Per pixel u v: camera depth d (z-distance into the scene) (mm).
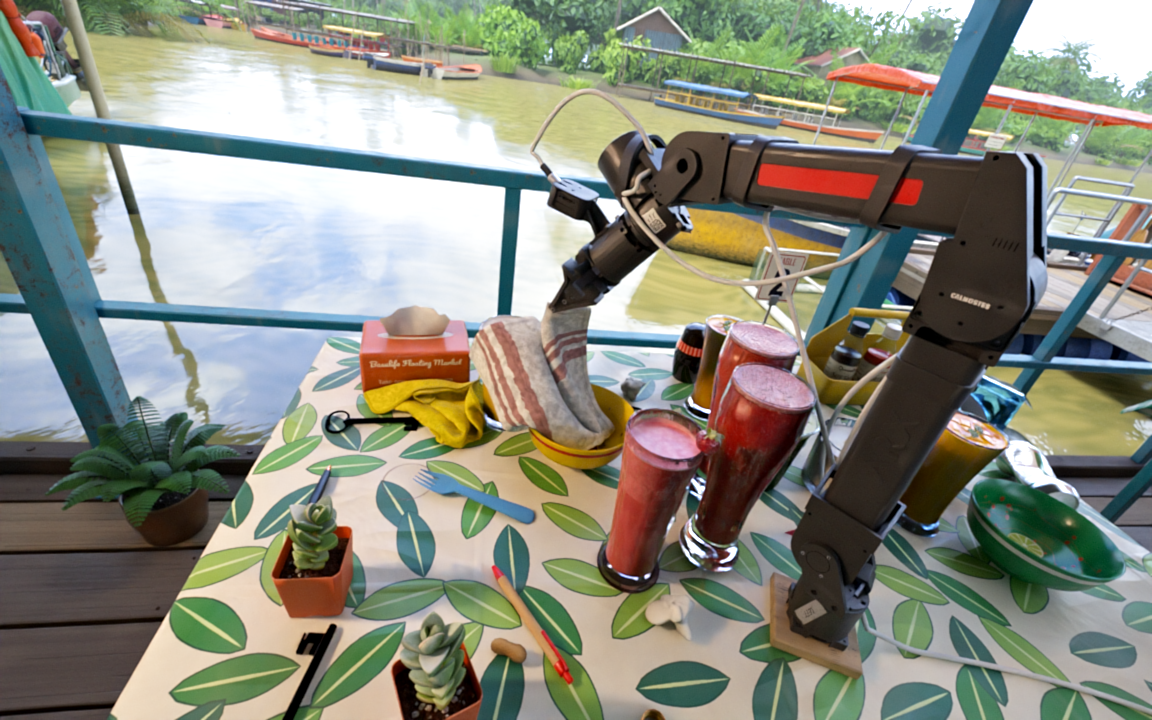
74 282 1144
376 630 466
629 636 495
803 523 471
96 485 1136
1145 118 5223
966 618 569
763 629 522
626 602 526
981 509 692
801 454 787
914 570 618
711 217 5408
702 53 37909
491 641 472
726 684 468
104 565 1229
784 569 592
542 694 439
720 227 5440
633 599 530
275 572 439
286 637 449
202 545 1311
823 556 453
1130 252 1577
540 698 436
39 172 1041
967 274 323
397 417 714
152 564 1248
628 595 533
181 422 1281
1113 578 559
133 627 1119
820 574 460
